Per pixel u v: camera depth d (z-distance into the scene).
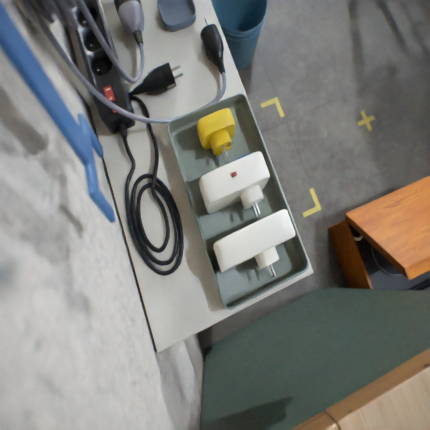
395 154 1.415
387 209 1.090
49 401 0.169
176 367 0.552
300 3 1.551
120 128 0.469
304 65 1.481
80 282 0.259
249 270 0.456
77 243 0.279
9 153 0.210
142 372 0.348
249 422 0.470
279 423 0.427
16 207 0.197
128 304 0.378
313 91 1.456
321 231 1.323
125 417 0.263
